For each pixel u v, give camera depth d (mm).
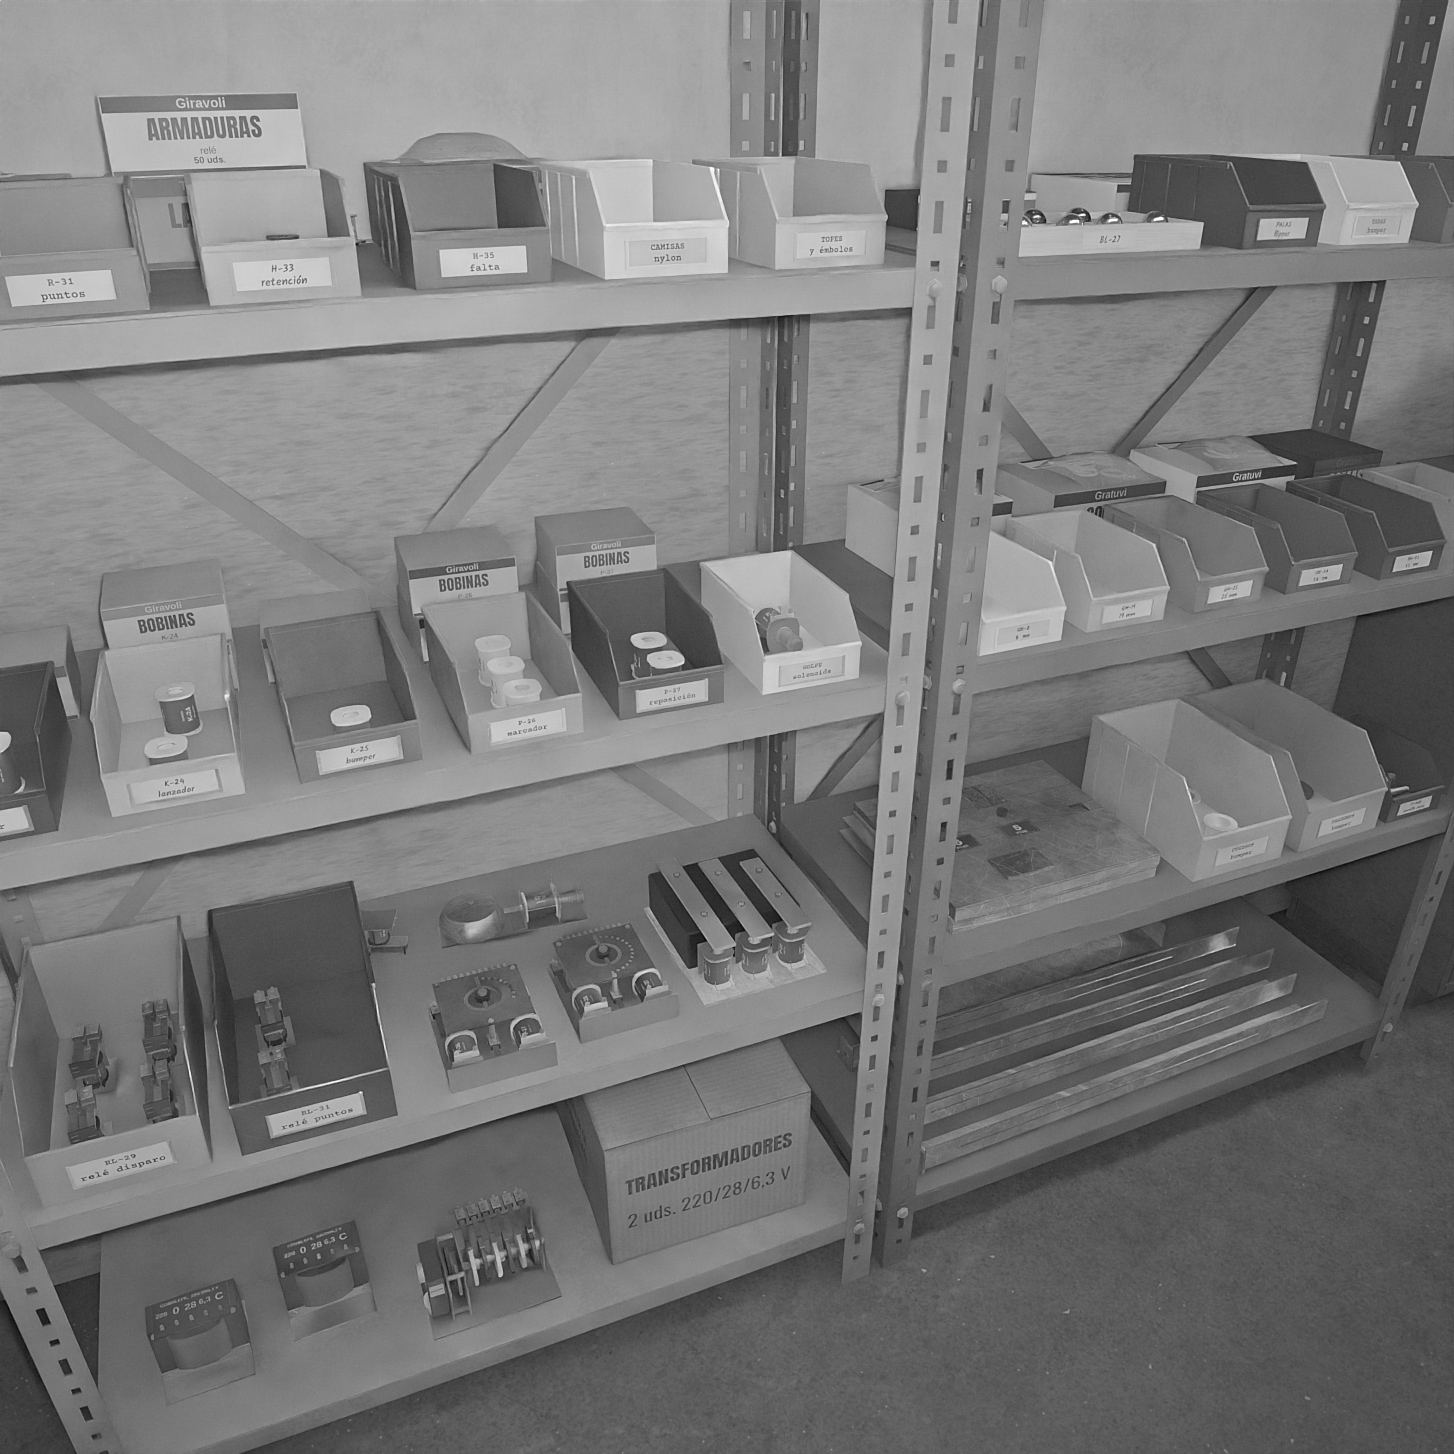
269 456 1219
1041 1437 1391
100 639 1231
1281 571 1369
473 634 1166
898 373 1463
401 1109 1180
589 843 1586
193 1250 1472
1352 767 1649
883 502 1402
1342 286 1675
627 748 1079
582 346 1289
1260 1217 1667
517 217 950
